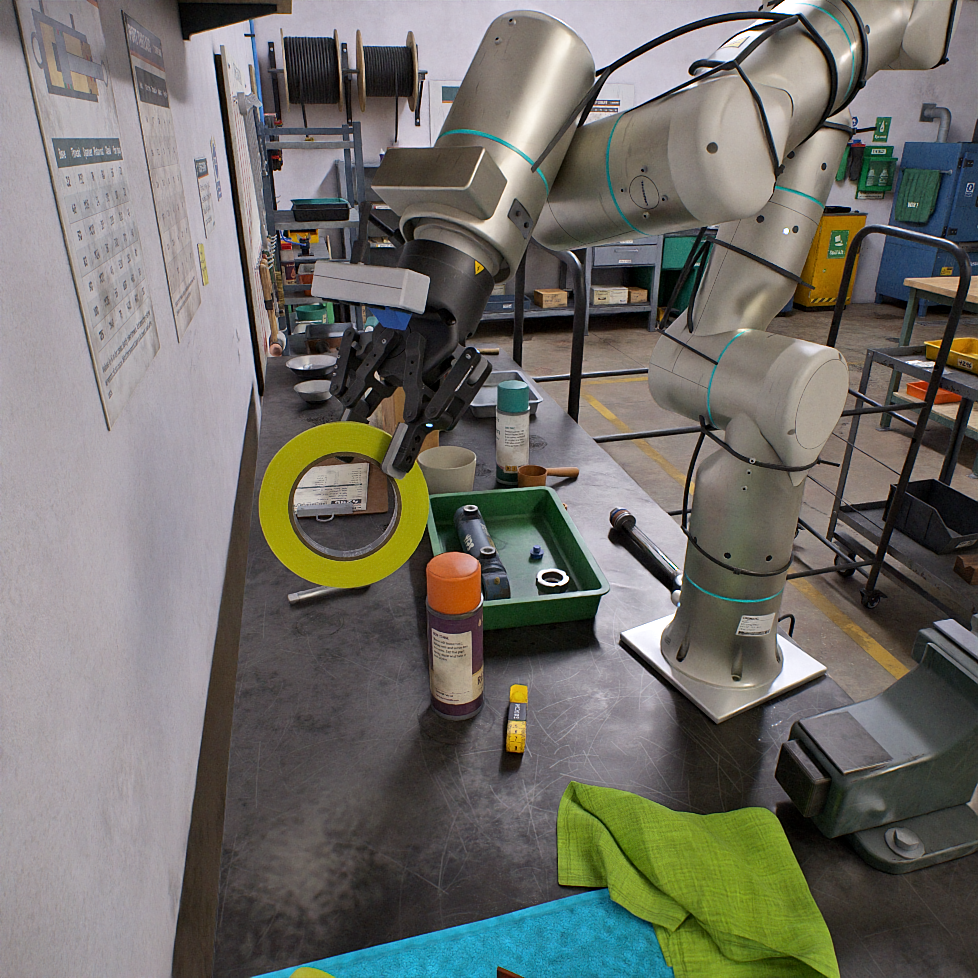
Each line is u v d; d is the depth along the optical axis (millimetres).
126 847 590
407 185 529
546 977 604
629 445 4052
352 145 3281
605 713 894
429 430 539
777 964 615
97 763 548
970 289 3669
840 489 2739
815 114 596
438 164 521
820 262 6931
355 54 5575
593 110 6152
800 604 2674
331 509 1357
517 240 556
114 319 725
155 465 852
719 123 498
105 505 642
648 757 830
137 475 765
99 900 516
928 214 6659
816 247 6885
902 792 701
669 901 656
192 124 1478
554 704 908
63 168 606
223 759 1077
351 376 598
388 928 647
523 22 554
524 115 544
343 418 563
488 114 541
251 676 954
